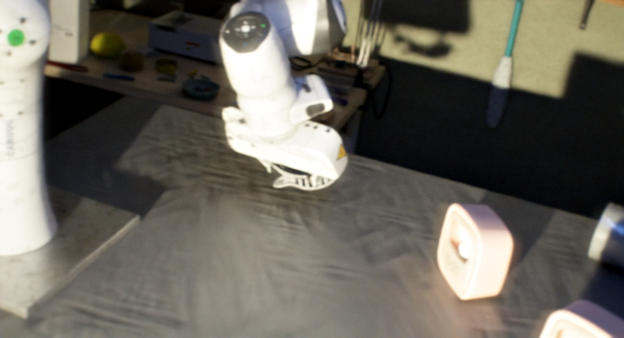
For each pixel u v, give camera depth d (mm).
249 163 1415
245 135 1229
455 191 1423
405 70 2415
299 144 1163
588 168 2352
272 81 1068
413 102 2448
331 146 1162
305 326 1007
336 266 1146
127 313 978
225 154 1435
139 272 1064
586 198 2391
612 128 2280
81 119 2868
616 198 2359
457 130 2439
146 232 1159
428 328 1036
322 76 2195
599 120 2283
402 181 1431
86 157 1350
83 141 1406
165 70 2103
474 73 2351
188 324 977
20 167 997
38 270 1006
